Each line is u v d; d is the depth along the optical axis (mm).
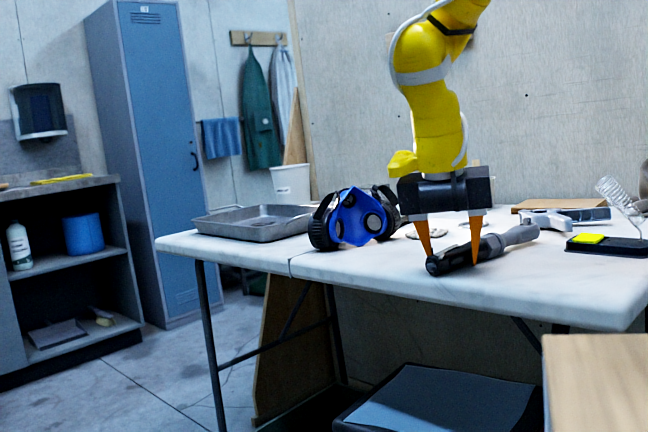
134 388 2186
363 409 1048
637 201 1008
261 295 3290
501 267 792
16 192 2223
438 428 950
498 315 1453
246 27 3693
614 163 1157
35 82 2753
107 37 2710
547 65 1224
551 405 376
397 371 1202
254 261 1112
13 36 2664
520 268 775
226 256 1191
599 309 606
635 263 723
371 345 1850
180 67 2865
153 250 2784
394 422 989
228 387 2108
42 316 2790
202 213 2985
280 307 1842
